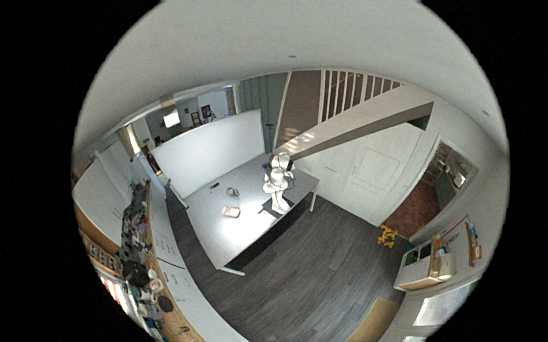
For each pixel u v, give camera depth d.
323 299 1.111
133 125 1.935
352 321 0.688
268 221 1.332
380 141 1.375
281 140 2.702
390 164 1.413
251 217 1.376
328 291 1.212
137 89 0.306
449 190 1.673
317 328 0.692
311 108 1.839
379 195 1.745
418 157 1.066
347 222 2.203
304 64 1.201
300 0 0.099
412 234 1.690
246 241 1.122
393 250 1.551
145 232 0.864
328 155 2.082
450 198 1.525
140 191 1.466
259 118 2.044
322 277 1.416
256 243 1.696
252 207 1.479
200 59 0.490
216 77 1.425
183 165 1.345
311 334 0.605
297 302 1.098
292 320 0.841
